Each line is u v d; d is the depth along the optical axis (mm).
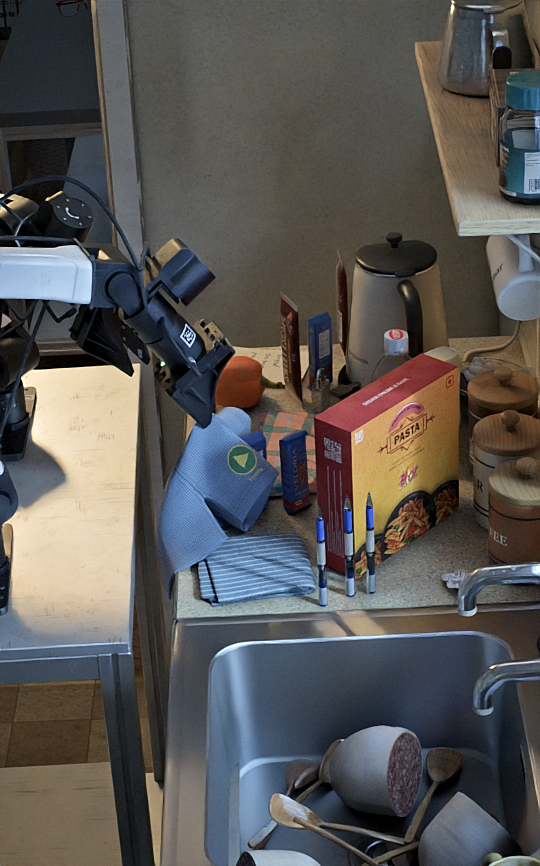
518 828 2235
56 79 4543
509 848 2176
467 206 2259
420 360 2531
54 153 6316
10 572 2514
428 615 2412
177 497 2567
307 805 2370
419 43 2771
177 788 2150
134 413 2861
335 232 3381
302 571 2489
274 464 2720
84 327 2606
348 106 3269
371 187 3341
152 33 3204
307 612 2429
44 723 3740
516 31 2543
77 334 2628
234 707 2403
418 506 2539
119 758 2455
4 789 3185
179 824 2099
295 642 2382
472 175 2339
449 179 2333
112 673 2392
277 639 2385
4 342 2758
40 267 2334
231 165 3319
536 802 2116
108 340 2618
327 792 2389
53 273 2343
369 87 3253
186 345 2457
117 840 3064
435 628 2388
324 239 3387
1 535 2483
